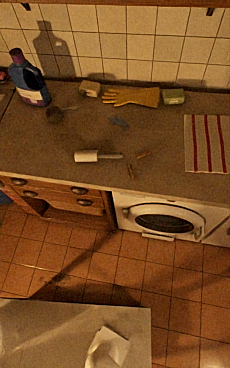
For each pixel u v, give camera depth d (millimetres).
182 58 1164
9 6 1103
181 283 1700
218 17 977
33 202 1740
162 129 1181
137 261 1788
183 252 1788
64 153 1168
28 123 1269
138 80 1329
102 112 1259
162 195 1035
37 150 1189
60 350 933
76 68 1338
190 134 1151
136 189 1055
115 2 798
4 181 1342
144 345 918
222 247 1783
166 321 1608
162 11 997
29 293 1755
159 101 1250
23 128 1257
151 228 1594
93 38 1162
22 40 1248
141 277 1738
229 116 1176
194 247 1797
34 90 1206
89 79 1395
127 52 1192
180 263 1757
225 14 962
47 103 1296
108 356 704
